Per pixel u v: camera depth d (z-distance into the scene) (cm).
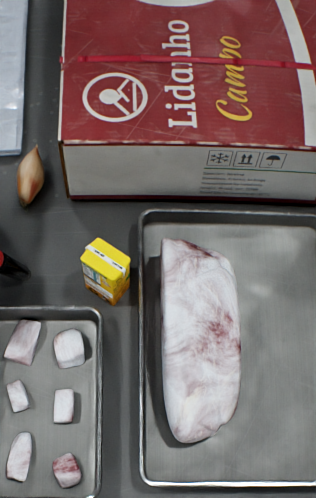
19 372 96.6
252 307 96.9
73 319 97.4
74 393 95.5
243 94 86.2
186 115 85.8
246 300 97.2
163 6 90.6
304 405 93.4
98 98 87.1
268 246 98.8
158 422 94.0
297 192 96.0
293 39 88.2
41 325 98.0
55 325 97.8
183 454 92.9
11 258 93.6
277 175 91.7
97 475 88.1
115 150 87.5
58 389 95.8
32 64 109.0
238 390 87.3
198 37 88.9
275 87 86.3
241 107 85.8
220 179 93.9
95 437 93.9
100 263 88.7
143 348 92.6
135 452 93.6
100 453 88.7
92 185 97.0
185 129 85.3
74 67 88.5
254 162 88.7
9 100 105.1
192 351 86.6
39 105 106.8
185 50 88.4
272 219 97.5
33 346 95.6
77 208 102.1
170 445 93.2
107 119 86.2
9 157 104.8
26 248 101.1
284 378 94.4
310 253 98.3
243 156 87.4
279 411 93.4
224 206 101.0
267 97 86.0
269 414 93.4
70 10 91.2
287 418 93.1
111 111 86.5
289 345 95.4
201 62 87.6
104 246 89.2
